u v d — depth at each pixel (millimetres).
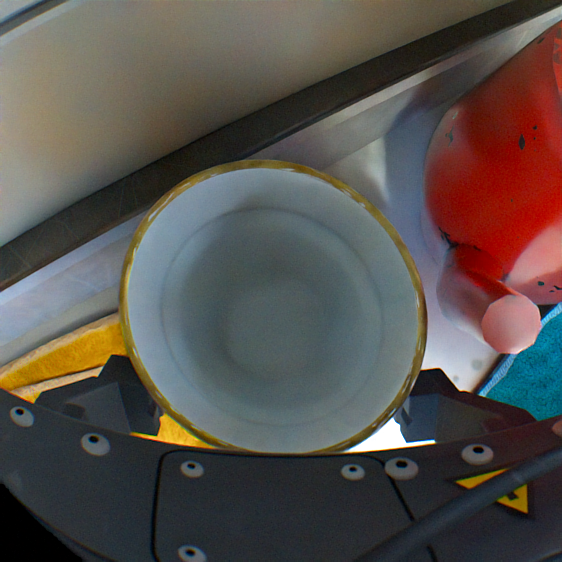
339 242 140
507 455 64
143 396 76
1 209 88
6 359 99
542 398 181
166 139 136
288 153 178
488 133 138
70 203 117
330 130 188
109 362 80
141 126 120
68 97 87
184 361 104
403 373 98
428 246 200
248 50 132
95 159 113
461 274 122
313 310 170
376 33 181
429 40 214
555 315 199
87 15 75
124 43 90
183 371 99
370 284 136
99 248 125
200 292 134
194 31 107
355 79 188
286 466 55
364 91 187
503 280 142
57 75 79
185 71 117
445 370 181
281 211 136
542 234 127
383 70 195
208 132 153
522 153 125
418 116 248
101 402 65
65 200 114
